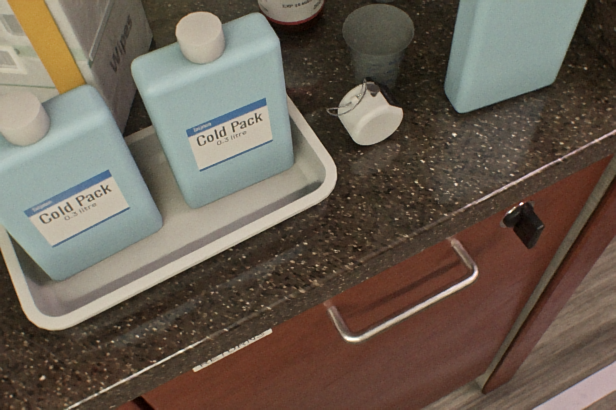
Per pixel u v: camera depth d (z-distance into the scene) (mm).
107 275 512
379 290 630
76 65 500
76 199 441
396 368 902
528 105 569
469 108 558
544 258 821
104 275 513
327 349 695
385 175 544
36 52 493
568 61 589
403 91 583
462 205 527
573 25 512
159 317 496
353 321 665
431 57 600
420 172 543
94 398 472
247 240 522
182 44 404
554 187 637
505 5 466
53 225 449
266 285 504
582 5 496
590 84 576
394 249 519
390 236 518
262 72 436
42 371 481
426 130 563
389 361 855
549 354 1385
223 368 596
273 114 476
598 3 563
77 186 432
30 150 392
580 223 770
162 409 604
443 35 611
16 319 501
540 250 785
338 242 517
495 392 1354
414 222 522
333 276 506
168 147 457
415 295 694
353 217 527
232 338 504
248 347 585
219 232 525
